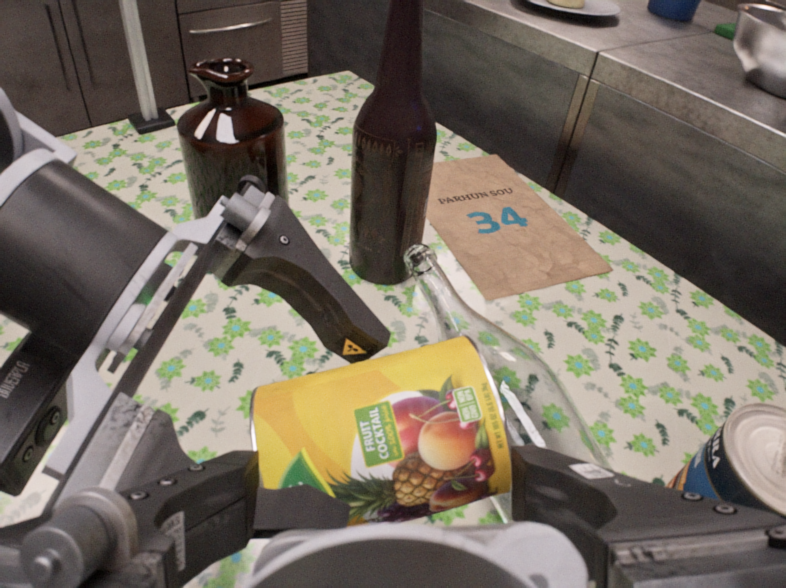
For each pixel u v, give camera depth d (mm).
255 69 2323
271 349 486
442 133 848
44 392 193
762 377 513
